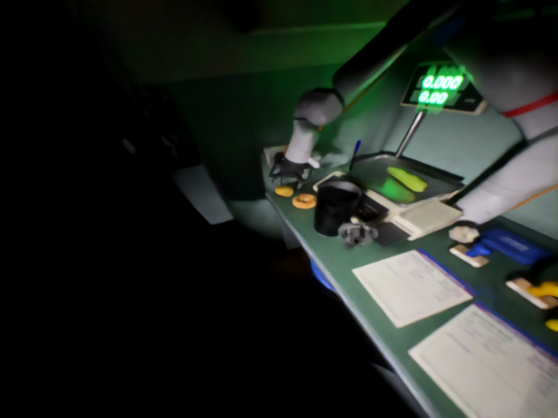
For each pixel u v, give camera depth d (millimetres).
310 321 908
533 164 344
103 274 740
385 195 496
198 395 733
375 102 594
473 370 281
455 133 548
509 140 455
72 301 820
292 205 645
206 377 774
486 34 310
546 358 285
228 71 393
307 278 983
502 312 340
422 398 265
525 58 284
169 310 907
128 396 608
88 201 473
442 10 282
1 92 284
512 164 370
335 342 833
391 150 771
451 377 277
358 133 677
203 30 333
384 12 355
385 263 436
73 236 543
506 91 316
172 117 347
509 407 250
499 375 275
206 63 370
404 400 397
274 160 592
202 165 372
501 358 289
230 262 1038
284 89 463
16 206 426
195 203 443
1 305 669
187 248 810
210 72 384
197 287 1101
